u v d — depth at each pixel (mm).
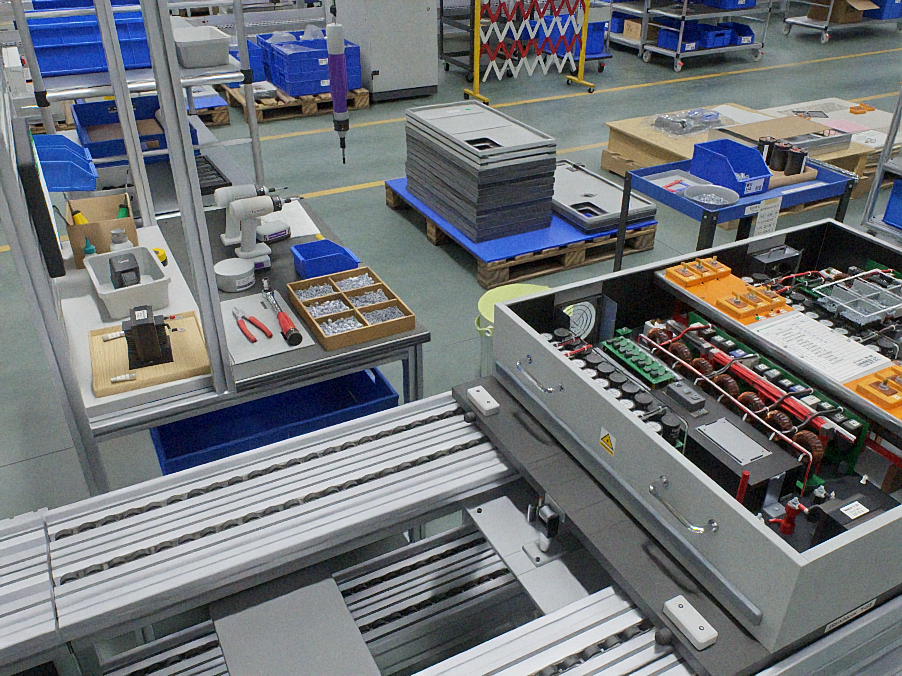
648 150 4709
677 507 1228
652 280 1812
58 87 2263
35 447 2682
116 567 1304
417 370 1944
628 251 3986
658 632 1149
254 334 1869
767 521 1318
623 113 6235
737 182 2586
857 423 1369
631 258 3962
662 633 1145
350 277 2066
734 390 1485
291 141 5604
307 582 1429
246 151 5410
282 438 1941
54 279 1977
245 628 1343
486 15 7427
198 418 2247
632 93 6771
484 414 1585
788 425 1386
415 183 4225
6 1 6793
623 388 1470
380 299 1984
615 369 1578
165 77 1361
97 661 1624
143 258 2111
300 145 5526
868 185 4731
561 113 6233
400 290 3665
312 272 2080
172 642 1661
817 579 1064
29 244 1387
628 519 1341
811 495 1303
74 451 2664
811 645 1153
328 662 1286
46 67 2351
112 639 2022
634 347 1614
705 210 2422
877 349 1589
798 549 1261
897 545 1141
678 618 1142
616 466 1357
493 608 1799
